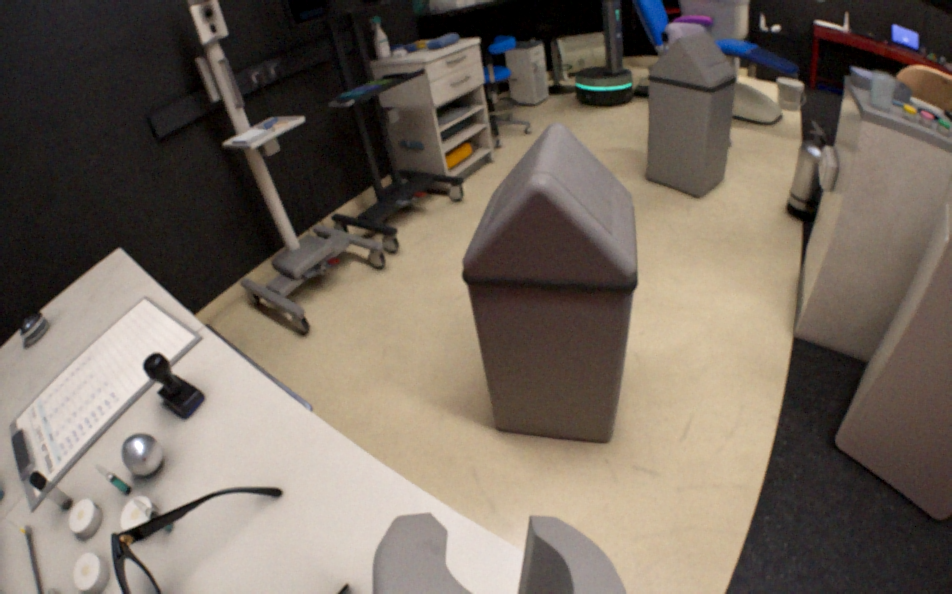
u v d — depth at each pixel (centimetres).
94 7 114.3
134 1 126.9
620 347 97.4
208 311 206.7
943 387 64.5
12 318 126.1
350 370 168.6
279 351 184.4
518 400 122.1
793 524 91.7
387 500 31.6
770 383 126.8
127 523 30.6
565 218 79.4
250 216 211.2
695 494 107.2
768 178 223.0
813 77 336.0
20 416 45.5
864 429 91.1
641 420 129.1
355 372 167.3
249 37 176.0
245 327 202.1
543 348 104.7
